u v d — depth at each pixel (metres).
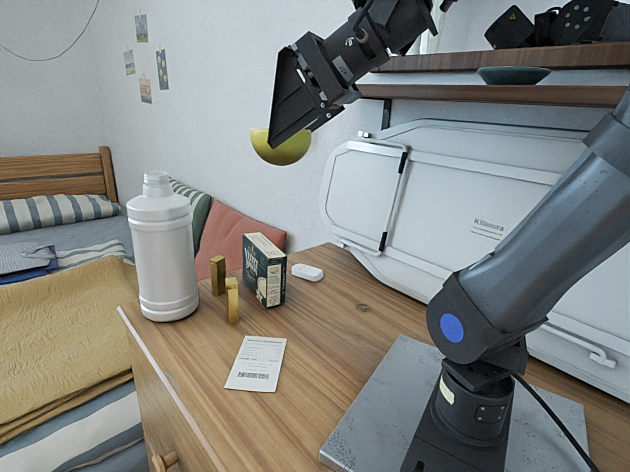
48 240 1.673
